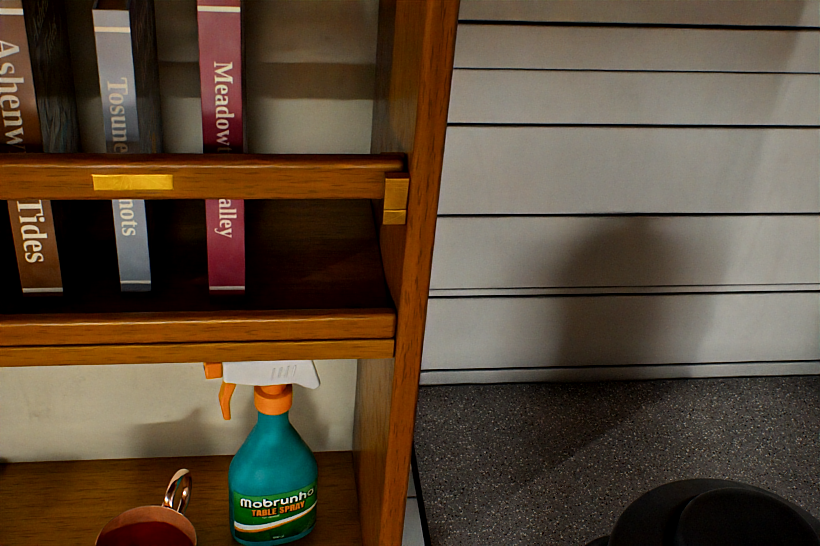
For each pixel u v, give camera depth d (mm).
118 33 675
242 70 710
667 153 985
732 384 1154
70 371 1037
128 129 715
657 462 1054
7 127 694
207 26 669
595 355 1124
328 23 858
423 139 680
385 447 852
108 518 1051
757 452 1075
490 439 1062
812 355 1162
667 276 1072
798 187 1026
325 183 707
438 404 1096
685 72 938
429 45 642
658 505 653
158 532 981
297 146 921
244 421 1103
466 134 948
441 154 688
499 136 953
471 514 984
